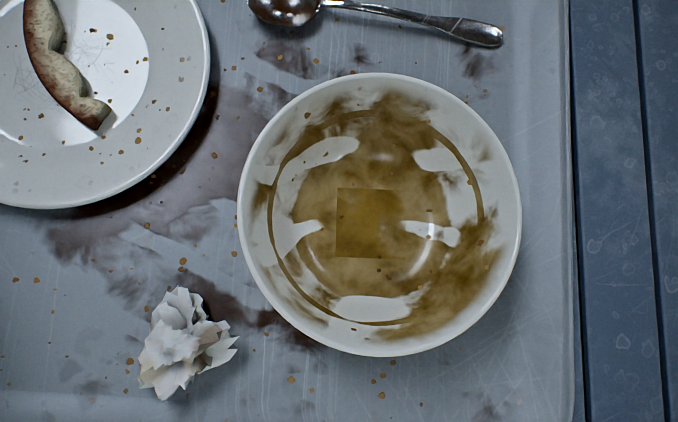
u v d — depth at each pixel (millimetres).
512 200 309
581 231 372
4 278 336
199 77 350
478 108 379
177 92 350
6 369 326
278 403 334
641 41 402
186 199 353
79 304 336
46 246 341
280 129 311
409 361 344
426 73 381
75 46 358
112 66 357
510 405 341
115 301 338
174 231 348
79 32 360
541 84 376
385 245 347
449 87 380
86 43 359
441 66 383
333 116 328
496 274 303
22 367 327
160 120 346
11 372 326
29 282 336
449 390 342
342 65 377
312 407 335
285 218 331
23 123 346
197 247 348
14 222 342
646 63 398
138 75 358
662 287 368
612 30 401
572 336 337
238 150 361
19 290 335
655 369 357
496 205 318
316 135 331
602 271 367
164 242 347
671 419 353
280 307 287
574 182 387
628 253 370
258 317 342
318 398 336
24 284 336
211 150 360
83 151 345
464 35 380
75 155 343
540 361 342
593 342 357
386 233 349
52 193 331
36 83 352
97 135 348
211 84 368
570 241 348
